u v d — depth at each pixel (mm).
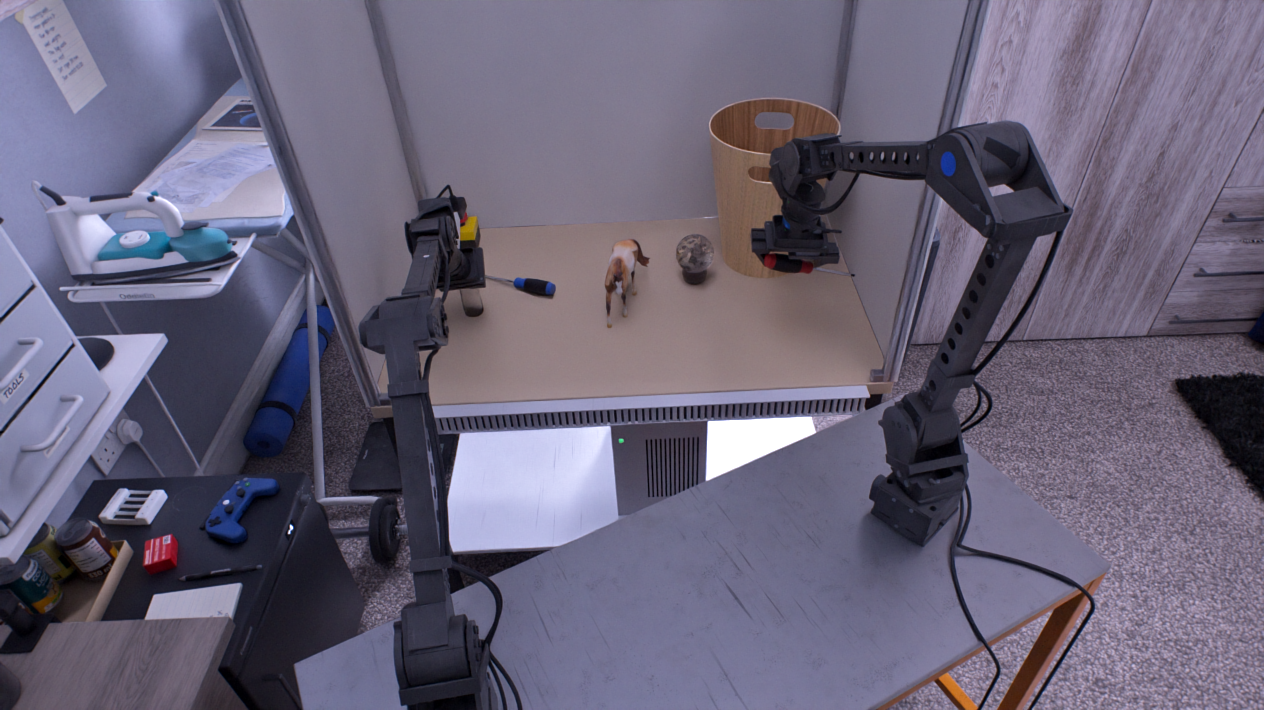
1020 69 2012
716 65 1631
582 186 1804
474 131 1709
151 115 1987
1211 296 2501
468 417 1410
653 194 1824
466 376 1476
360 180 1433
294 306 2697
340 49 1367
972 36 1024
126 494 1581
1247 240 2364
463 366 1497
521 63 1616
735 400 1406
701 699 987
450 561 877
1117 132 2130
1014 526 1165
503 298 1656
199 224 1466
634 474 1757
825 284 1652
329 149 1293
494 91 1653
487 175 1779
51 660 1071
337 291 1252
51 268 1637
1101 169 2201
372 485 2223
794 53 1620
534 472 1964
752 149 1692
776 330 1544
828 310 1586
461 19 1556
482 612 1089
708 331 1550
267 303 2545
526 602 1098
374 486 2220
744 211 1565
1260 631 1834
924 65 1211
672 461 1732
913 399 1077
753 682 1001
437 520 913
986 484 1225
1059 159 2179
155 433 1953
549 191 1810
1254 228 2337
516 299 1651
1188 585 1928
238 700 1145
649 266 1725
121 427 1803
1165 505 2107
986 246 877
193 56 2184
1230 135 2142
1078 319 2554
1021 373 2507
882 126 1421
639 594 1101
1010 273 879
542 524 1843
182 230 1465
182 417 2066
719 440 2022
